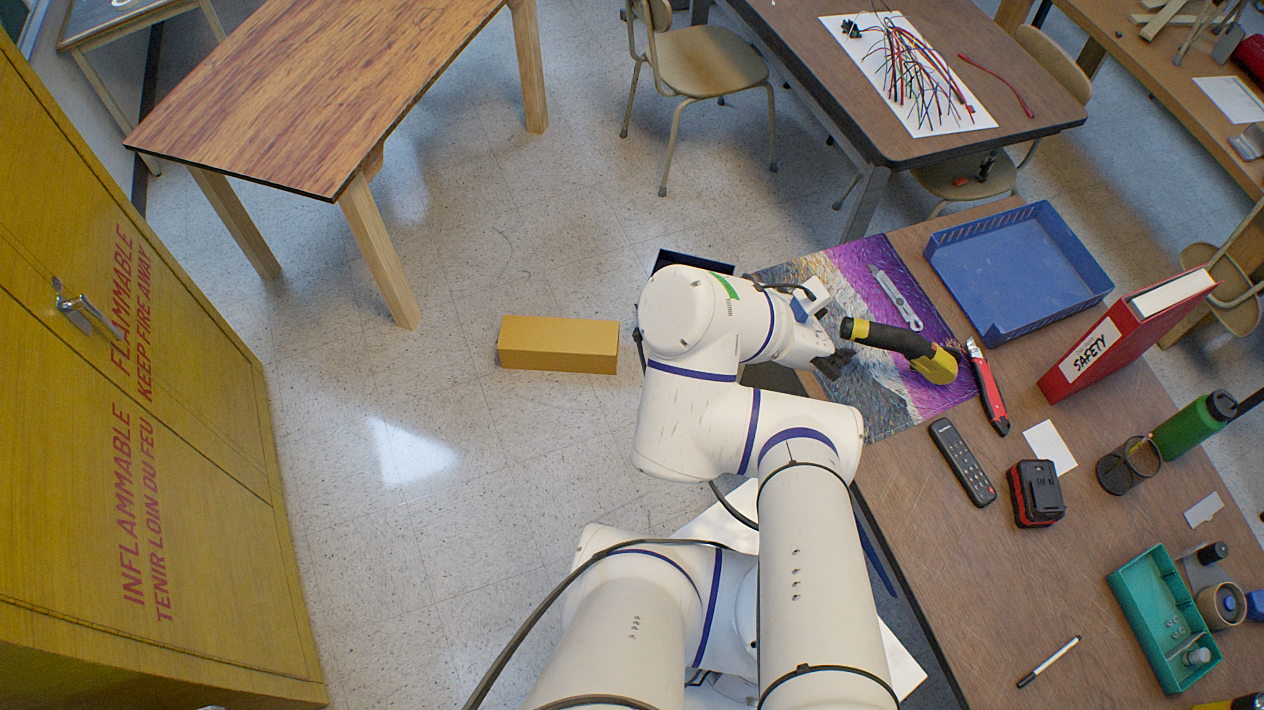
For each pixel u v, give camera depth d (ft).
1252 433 6.439
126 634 2.990
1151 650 3.148
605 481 6.366
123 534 3.330
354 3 6.027
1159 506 3.610
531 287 7.362
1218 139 5.261
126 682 3.067
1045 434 3.849
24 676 2.518
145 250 4.696
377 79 5.422
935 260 4.435
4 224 2.910
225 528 4.712
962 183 6.190
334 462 6.466
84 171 3.939
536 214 7.833
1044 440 3.829
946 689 5.417
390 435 6.594
